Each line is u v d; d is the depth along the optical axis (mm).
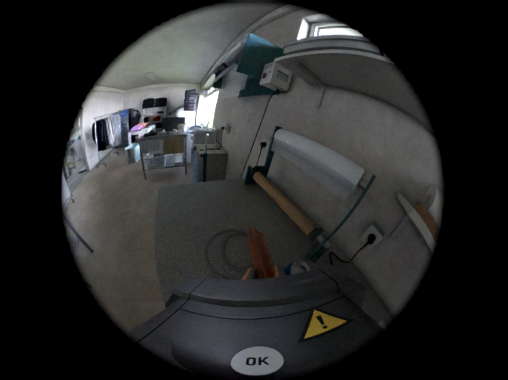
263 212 547
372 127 259
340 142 405
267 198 644
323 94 394
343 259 384
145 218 1186
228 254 346
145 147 1428
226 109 1425
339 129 392
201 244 348
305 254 396
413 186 143
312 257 382
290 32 294
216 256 329
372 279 256
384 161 250
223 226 433
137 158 2222
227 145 1490
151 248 928
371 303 165
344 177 312
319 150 380
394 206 225
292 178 685
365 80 145
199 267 284
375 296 186
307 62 231
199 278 60
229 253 350
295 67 303
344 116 351
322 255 398
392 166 222
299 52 196
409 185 161
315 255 390
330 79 281
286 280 51
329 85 338
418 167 112
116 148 2669
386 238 245
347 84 243
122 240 788
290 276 55
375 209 303
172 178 2050
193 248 327
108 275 361
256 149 955
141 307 373
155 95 3194
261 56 415
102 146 1379
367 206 335
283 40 388
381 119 211
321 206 539
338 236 458
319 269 53
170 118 1838
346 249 414
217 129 1827
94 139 977
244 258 347
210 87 3398
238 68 437
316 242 453
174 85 3386
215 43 927
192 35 532
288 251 398
